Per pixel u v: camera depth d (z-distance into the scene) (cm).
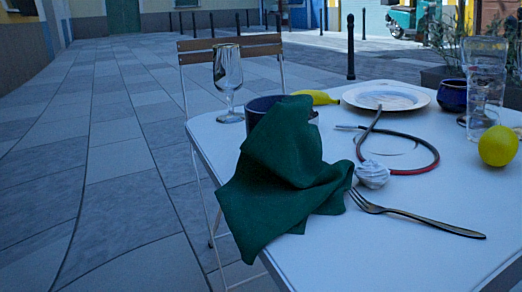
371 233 32.6
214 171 46.4
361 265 28.3
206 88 390.0
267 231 32.1
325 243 31.4
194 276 113.2
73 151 219.7
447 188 39.9
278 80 418.7
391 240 31.3
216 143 55.9
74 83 436.4
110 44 948.0
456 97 65.0
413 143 53.3
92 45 944.2
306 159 42.0
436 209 35.8
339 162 40.3
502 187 39.0
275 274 28.5
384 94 80.1
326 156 49.8
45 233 143.5
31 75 484.9
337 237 32.2
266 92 363.0
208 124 65.0
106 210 152.7
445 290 25.2
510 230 31.5
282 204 35.0
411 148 51.6
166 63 576.7
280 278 27.5
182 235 135.4
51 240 138.8
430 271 27.0
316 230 33.4
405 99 75.7
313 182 38.4
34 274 125.8
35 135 253.6
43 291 118.6
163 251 125.6
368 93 80.0
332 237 32.2
